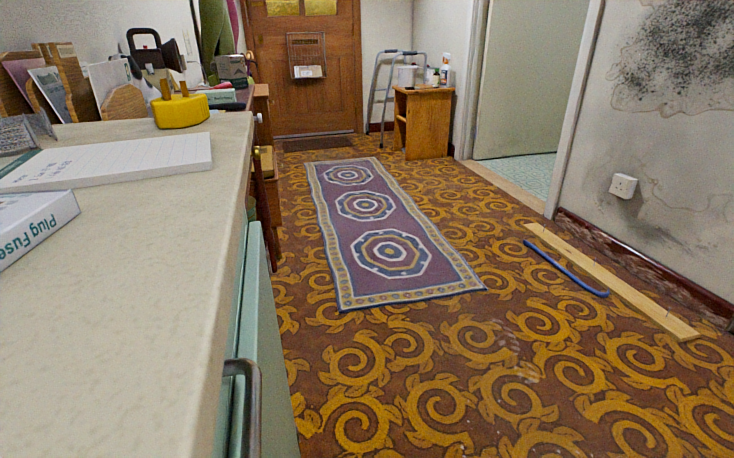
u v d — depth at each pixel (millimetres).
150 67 1036
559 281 1534
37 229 180
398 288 1514
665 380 1091
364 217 2112
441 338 1267
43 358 116
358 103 3793
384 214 2139
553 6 2587
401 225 2010
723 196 1224
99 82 546
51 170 266
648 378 1099
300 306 1438
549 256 1704
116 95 587
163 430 93
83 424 95
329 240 1885
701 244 1309
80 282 152
